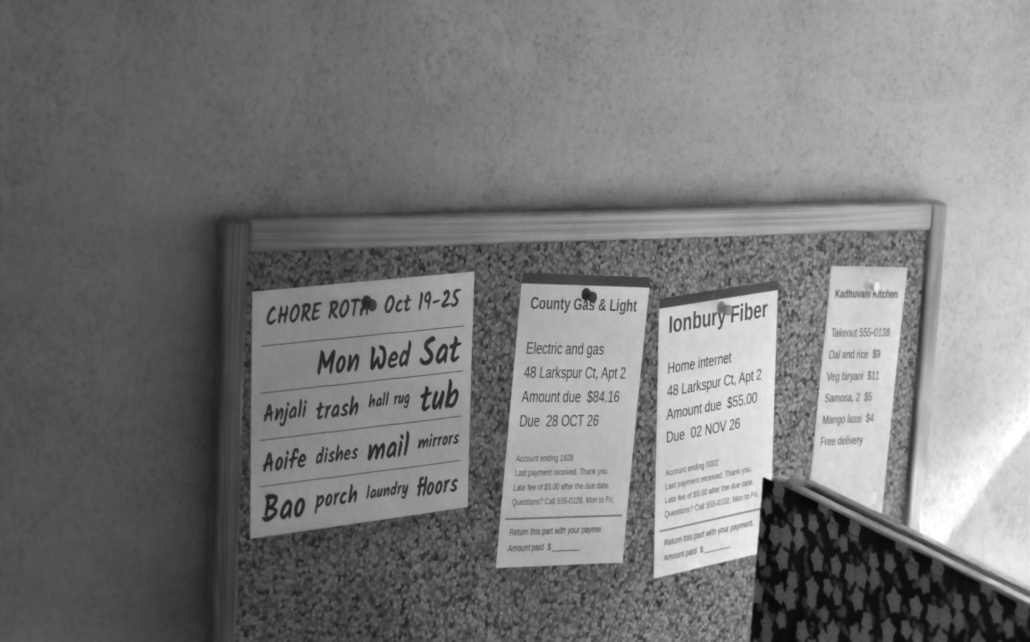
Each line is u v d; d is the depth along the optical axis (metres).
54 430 1.813
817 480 2.228
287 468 1.916
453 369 1.988
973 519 2.373
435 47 1.946
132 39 1.798
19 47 1.748
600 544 2.100
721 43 2.104
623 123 2.060
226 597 1.896
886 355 2.252
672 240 2.092
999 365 2.359
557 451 2.059
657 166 2.087
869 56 2.201
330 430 1.932
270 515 1.914
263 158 1.876
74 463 1.827
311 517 1.935
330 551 1.951
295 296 1.895
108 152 1.802
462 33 1.958
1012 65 2.305
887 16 2.206
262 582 1.920
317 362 1.916
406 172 1.950
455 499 2.009
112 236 1.815
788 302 2.175
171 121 1.827
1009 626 1.595
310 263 1.899
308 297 1.902
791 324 2.181
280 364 1.897
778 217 2.145
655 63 2.069
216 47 1.838
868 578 1.730
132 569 1.869
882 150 2.228
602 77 2.041
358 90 1.913
